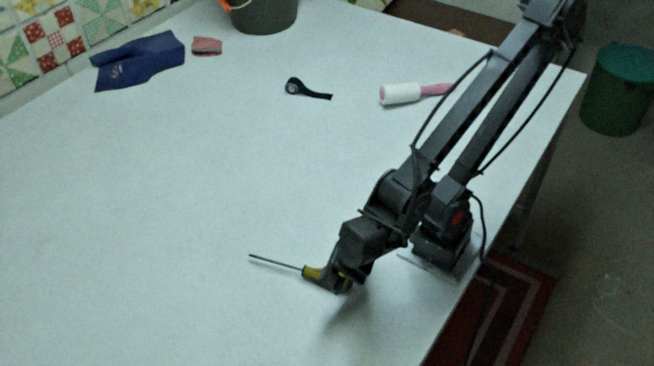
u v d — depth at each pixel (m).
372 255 0.842
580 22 0.859
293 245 1.130
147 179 1.283
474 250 1.094
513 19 2.389
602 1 3.500
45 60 1.653
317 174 1.278
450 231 0.976
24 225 1.191
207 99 1.503
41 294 1.061
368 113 1.437
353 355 0.952
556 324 1.868
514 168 1.273
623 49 2.483
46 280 1.084
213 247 1.132
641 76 2.325
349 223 0.827
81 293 1.060
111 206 1.224
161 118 1.448
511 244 2.083
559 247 2.103
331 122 1.414
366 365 0.938
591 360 1.770
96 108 1.490
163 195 1.244
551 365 1.763
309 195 1.231
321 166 1.297
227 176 1.283
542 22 0.817
